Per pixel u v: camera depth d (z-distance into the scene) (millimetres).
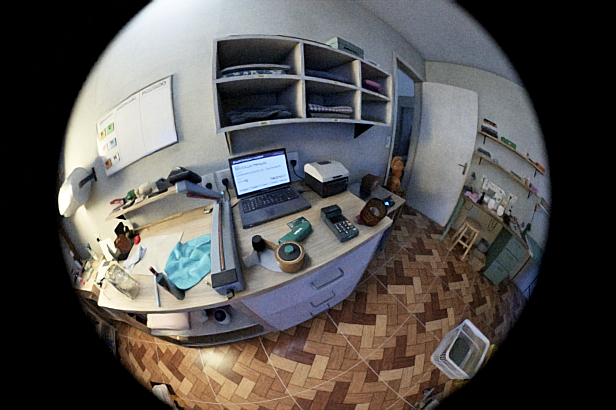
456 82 730
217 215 555
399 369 326
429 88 1092
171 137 477
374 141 1166
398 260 1262
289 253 393
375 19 493
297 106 493
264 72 354
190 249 438
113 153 263
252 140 721
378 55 738
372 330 711
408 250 1347
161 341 344
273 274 393
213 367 375
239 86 396
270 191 796
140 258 329
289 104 546
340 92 633
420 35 469
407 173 2016
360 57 463
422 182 1768
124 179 373
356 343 643
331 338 712
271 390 310
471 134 827
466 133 893
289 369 492
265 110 468
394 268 1188
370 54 713
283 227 579
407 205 2132
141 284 236
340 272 550
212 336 533
